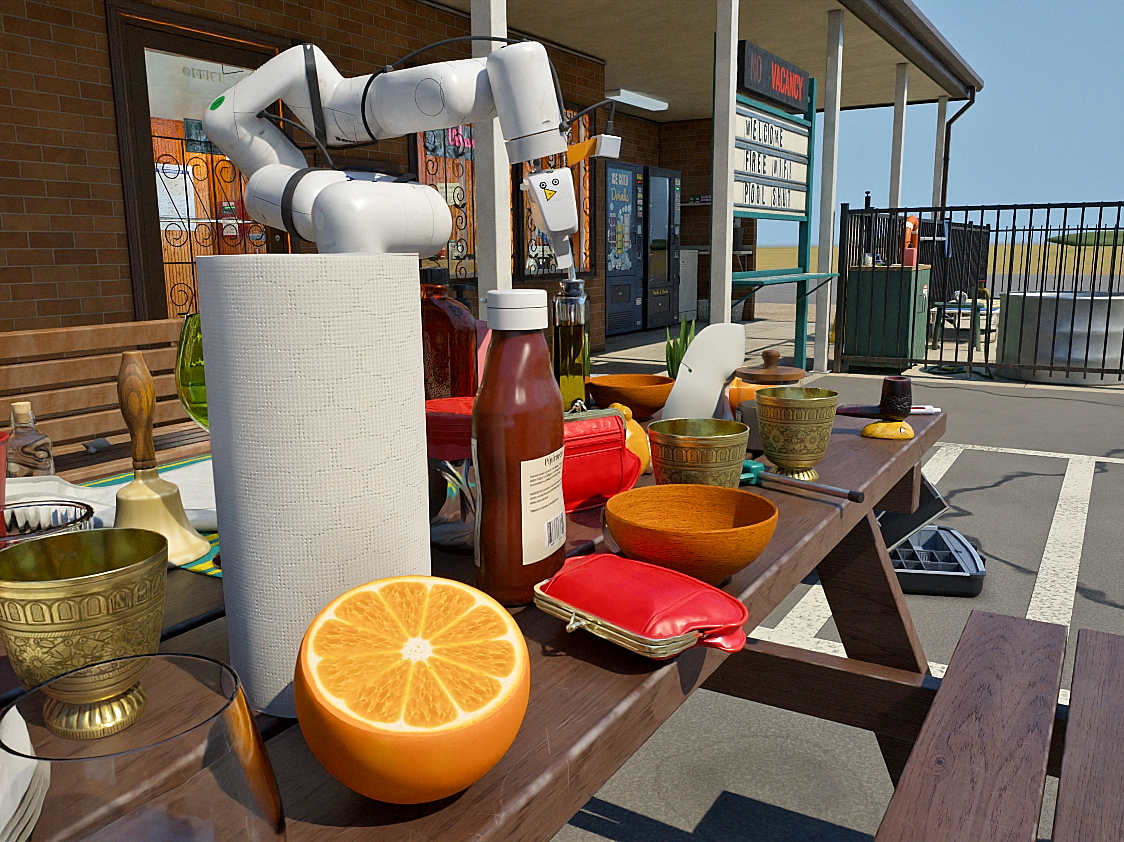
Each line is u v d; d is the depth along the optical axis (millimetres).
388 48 5886
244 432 442
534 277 7551
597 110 8211
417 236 1136
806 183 6618
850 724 1242
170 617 596
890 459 1017
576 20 6776
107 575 422
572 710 471
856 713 1235
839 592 1261
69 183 4202
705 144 12037
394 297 451
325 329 430
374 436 451
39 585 411
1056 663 1167
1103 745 975
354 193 1078
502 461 585
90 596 420
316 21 5359
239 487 450
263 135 1267
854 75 9072
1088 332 6130
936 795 889
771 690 1294
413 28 6068
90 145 4271
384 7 5822
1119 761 945
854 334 6972
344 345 435
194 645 553
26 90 4004
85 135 4246
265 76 1228
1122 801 877
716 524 691
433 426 670
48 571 477
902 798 885
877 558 1226
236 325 432
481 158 3203
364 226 1077
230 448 449
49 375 2079
